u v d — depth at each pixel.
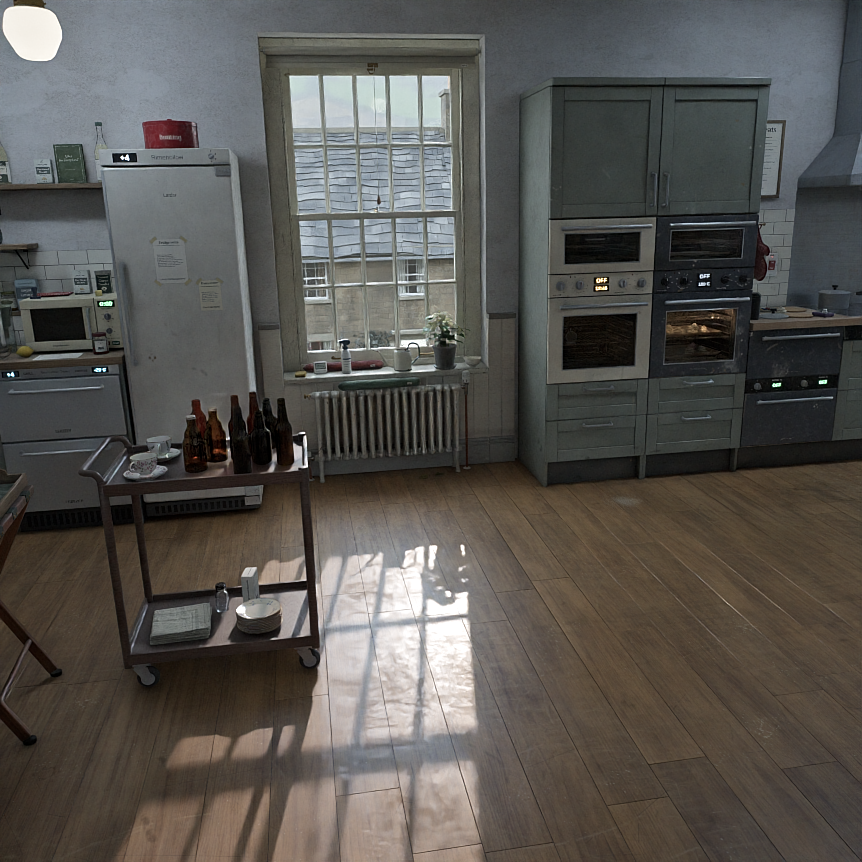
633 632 2.990
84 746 2.422
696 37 4.607
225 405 4.074
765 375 4.593
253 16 4.195
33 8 3.224
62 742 2.443
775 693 2.598
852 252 5.120
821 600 3.194
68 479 4.014
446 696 2.625
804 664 2.756
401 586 3.402
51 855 2.010
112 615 3.216
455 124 4.715
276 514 4.253
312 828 2.076
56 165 4.165
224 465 2.719
